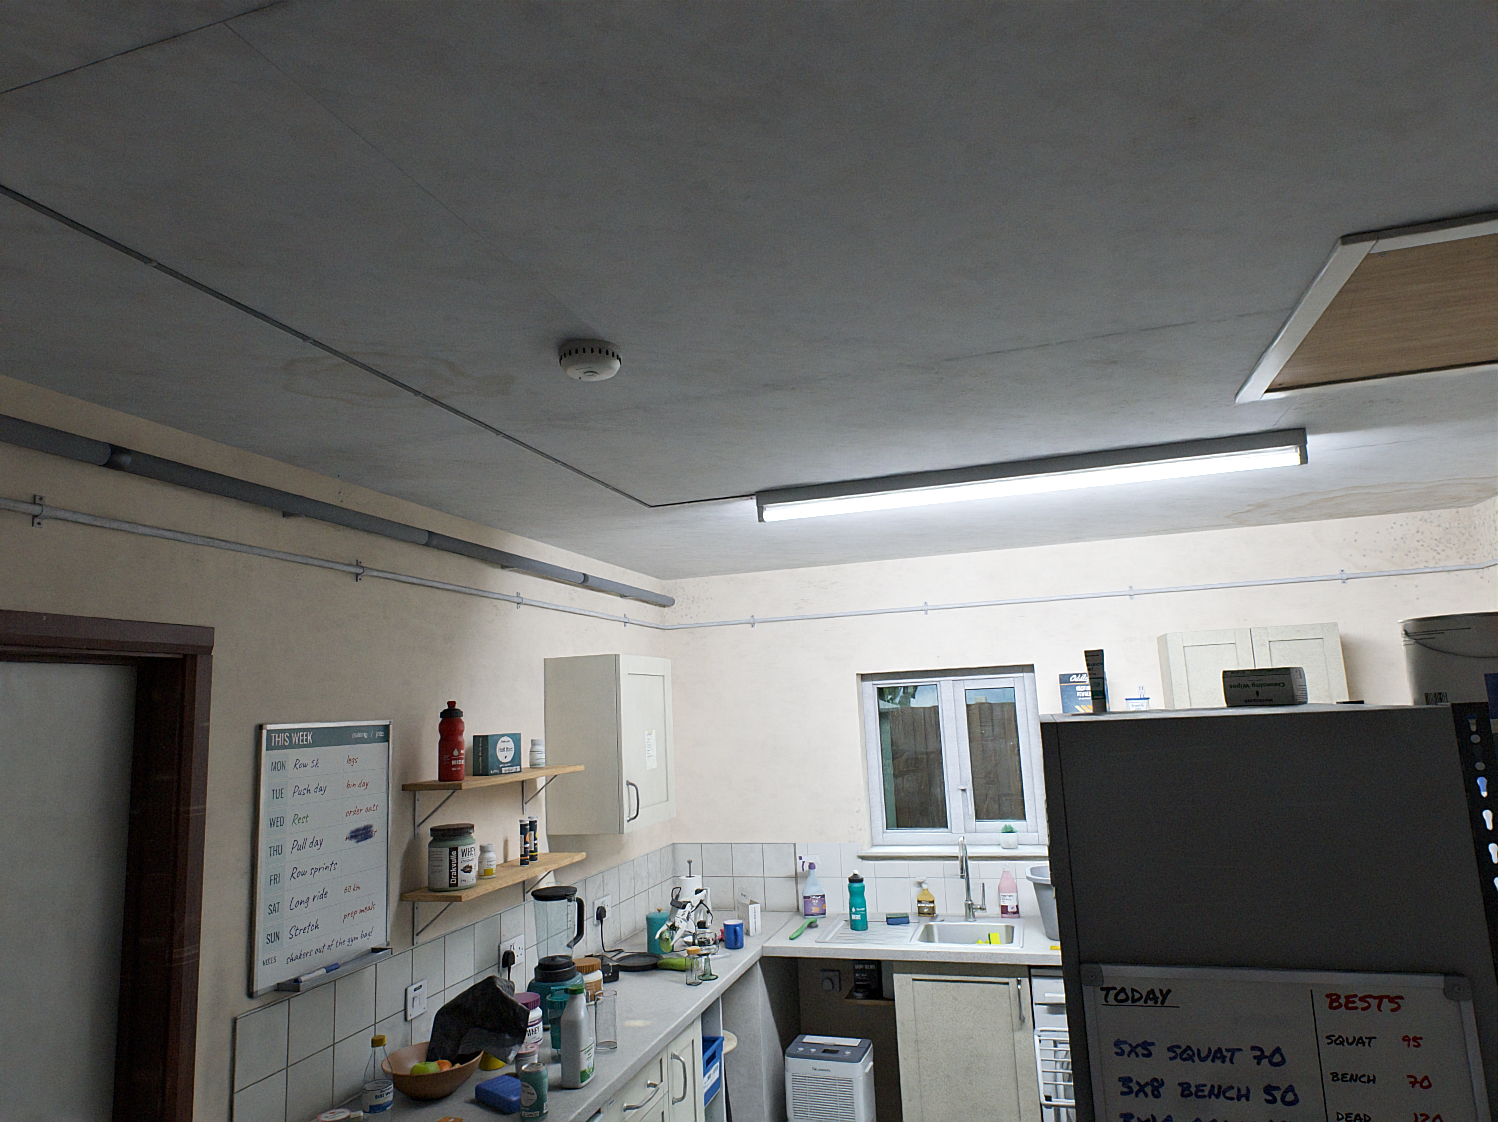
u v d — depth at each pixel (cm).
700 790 449.6
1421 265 150.7
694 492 285.7
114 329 153.4
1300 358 191.1
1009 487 267.3
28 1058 173.6
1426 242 141.1
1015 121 109.2
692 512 314.0
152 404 188.7
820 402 206.8
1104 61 99.6
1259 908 109.0
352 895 241.0
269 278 138.6
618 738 335.0
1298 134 114.4
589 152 111.4
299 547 235.9
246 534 220.2
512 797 319.5
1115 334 175.5
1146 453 256.3
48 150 106.3
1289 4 92.5
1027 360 186.9
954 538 388.0
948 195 124.6
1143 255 144.3
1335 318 171.0
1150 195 126.9
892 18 91.9
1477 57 101.8
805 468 263.2
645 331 164.1
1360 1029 103.7
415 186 116.7
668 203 123.3
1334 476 304.9
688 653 461.1
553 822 338.0
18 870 174.9
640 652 434.9
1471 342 186.5
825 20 91.8
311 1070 223.1
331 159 110.4
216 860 204.1
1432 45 99.5
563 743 341.1
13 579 168.6
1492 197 131.7
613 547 372.1
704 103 103.4
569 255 135.9
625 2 88.2
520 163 112.9
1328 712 109.7
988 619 420.3
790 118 106.7
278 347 163.6
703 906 353.4
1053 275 149.7
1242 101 107.5
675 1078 282.8
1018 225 133.3
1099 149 115.6
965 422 226.7
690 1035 297.1
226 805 207.9
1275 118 111.0
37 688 181.2
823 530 357.0
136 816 196.1
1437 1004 101.9
